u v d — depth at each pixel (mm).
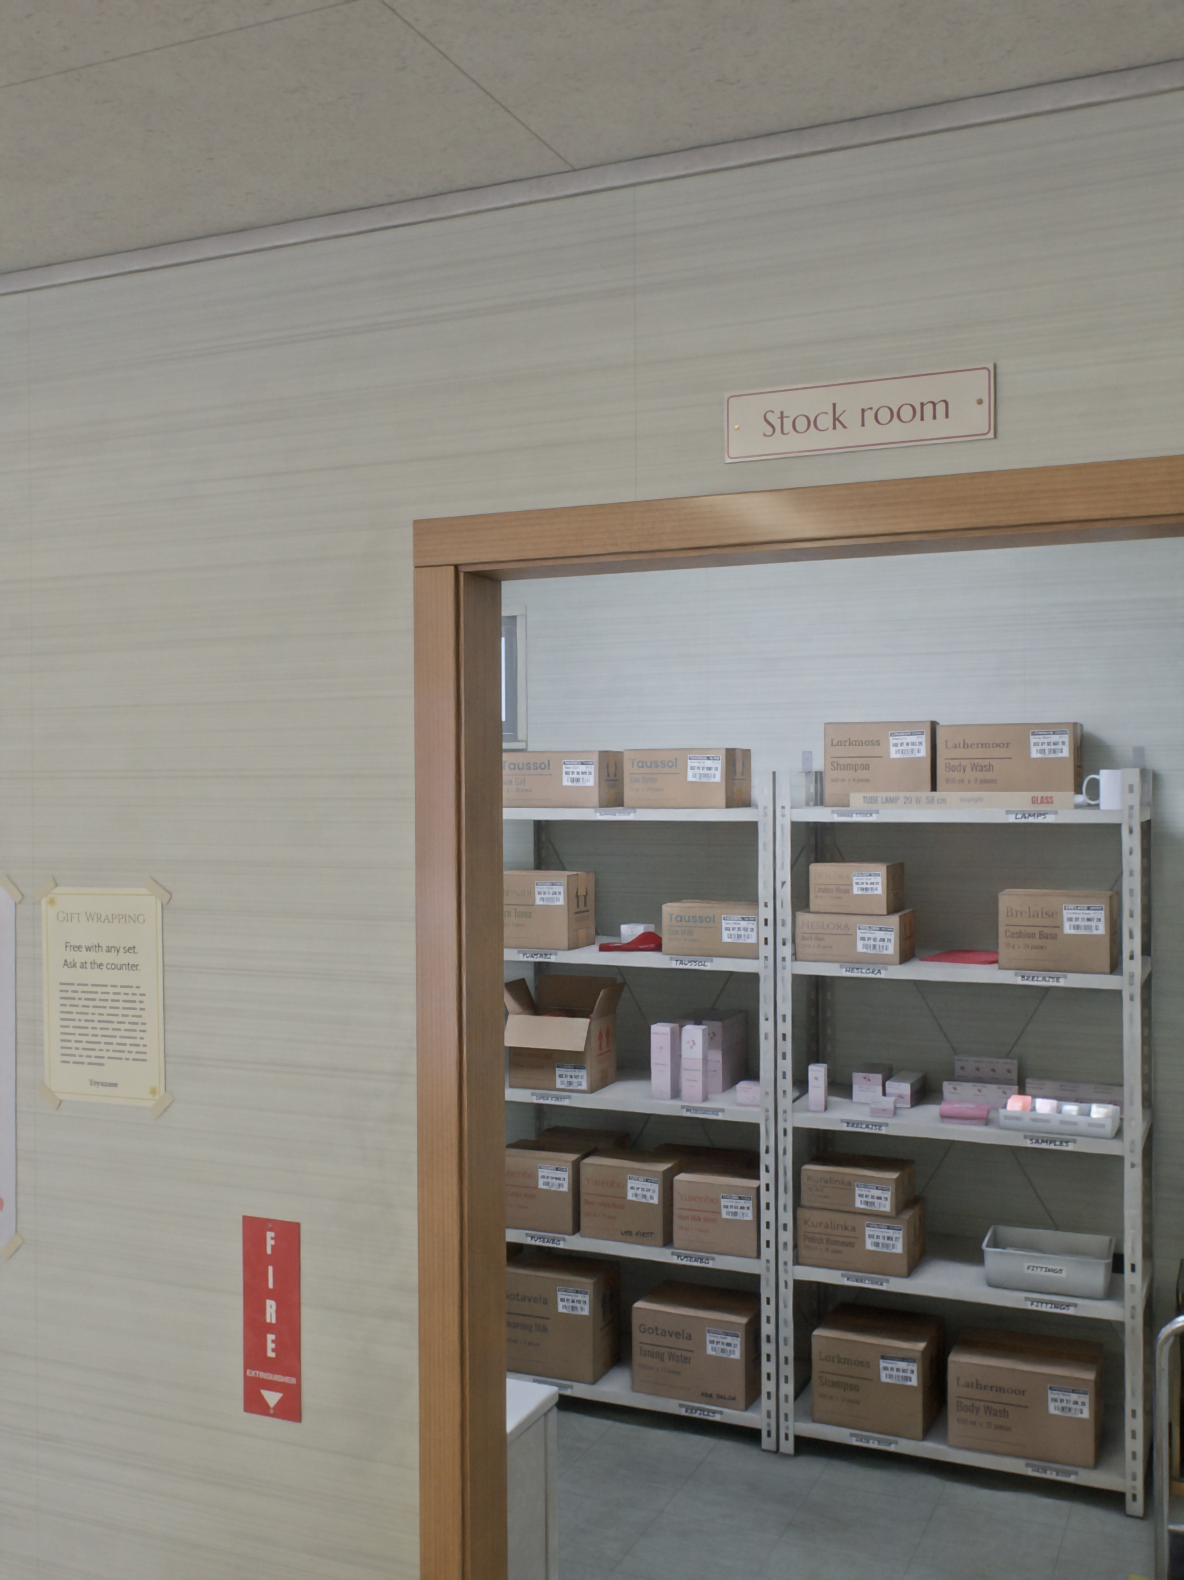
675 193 1780
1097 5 1440
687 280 1774
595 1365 4316
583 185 1811
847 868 3999
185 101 1631
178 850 2076
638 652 4709
